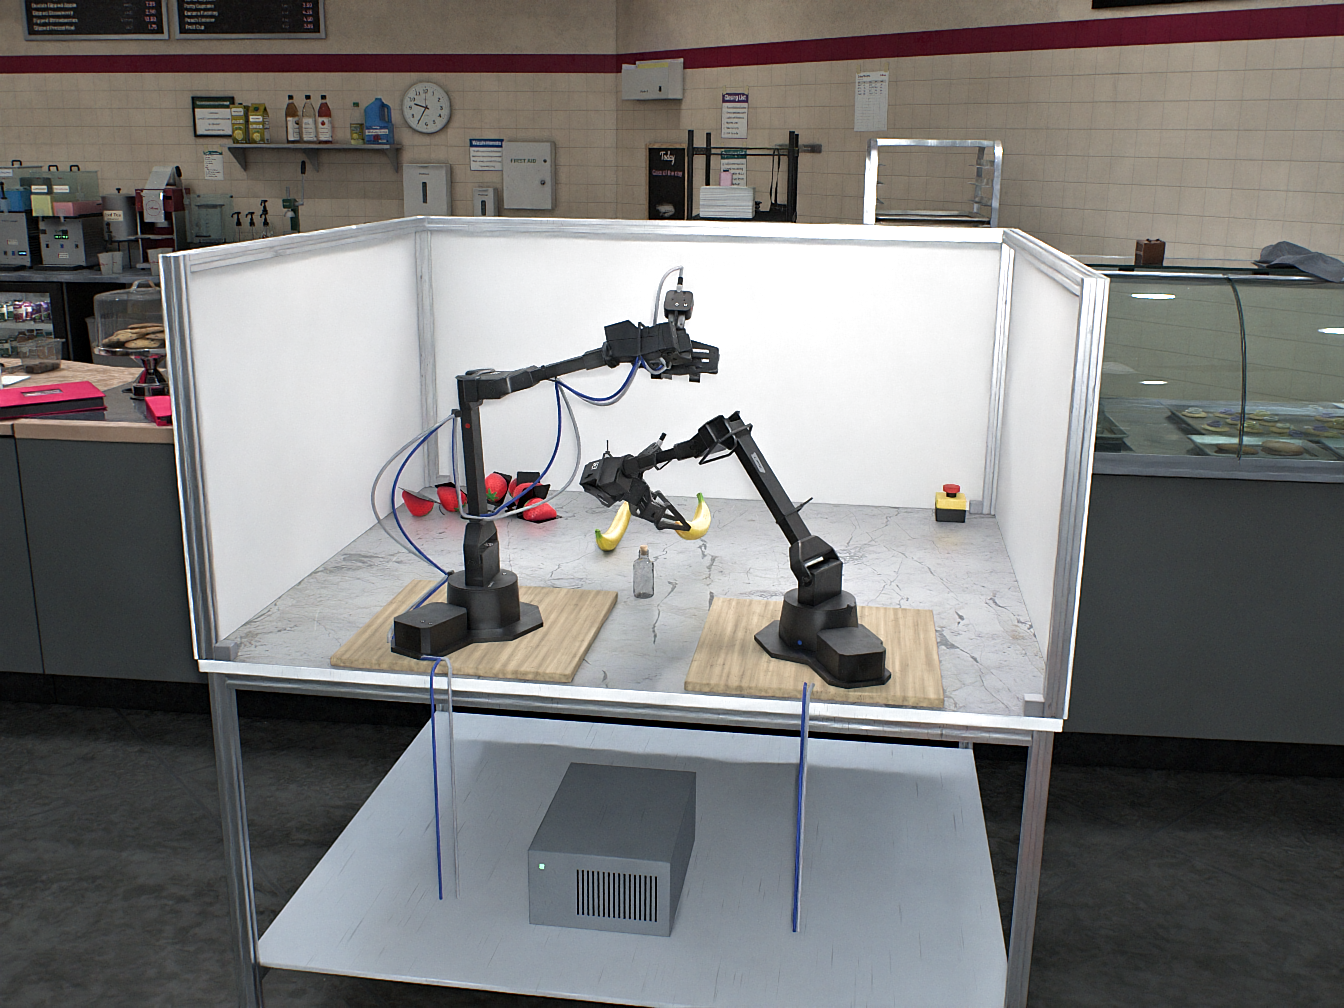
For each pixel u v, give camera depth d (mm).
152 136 8234
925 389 3082
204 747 3709
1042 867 3145
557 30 7815
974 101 5849
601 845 2472
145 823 3286
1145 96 5197
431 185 8015
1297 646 3479
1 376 4165
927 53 6009
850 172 6499
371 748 3722
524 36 7843
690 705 2069
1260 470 3300
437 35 7894
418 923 2491
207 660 2172
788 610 2196
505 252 3137
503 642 2224
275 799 3421
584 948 2422
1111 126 5337
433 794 2991
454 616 2189
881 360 3079
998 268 2987
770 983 2326
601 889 2452
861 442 3136
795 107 6724
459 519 3009
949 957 2407
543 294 3150
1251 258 4962
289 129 8021
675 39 7373
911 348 3062
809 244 3033
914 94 6108
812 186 6718
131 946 2778
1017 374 2790
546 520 3007
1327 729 3530
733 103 7081
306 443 2567
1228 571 3446
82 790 3447
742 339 3112
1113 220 5399
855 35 6332
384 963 2366
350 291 2750
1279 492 3378
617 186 8007
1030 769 2028
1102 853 3210
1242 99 4889
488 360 3212
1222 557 3438
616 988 2306
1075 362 1857
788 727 2066
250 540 2346
